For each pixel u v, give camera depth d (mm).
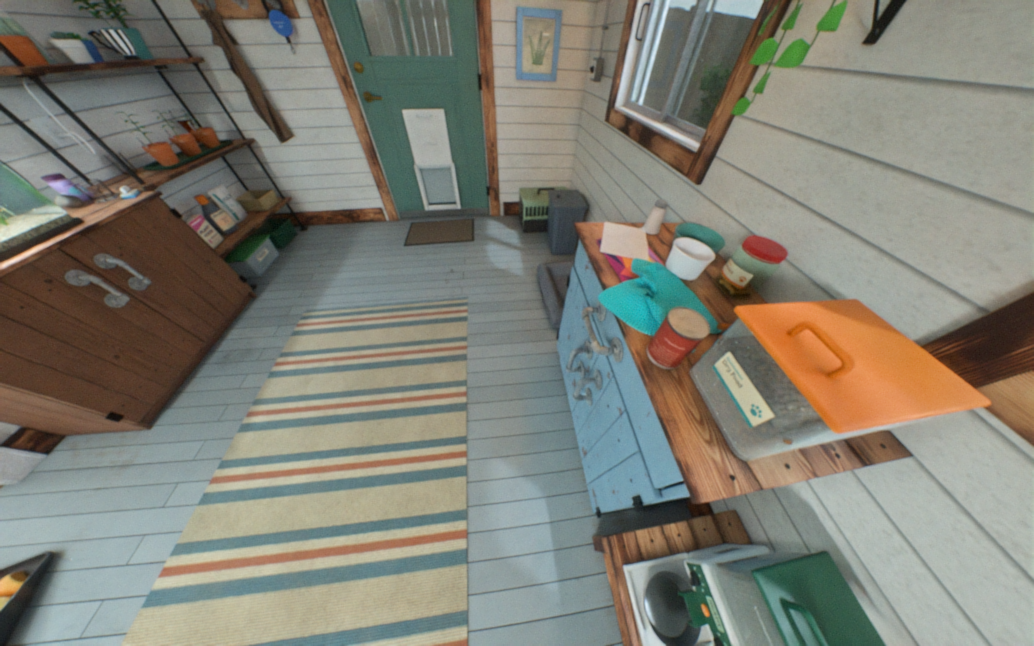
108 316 973
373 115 1802
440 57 1611
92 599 736
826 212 512
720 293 671
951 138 347
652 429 503
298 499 957
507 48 1619
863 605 473
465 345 1491
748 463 395
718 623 513
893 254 419
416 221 2429
